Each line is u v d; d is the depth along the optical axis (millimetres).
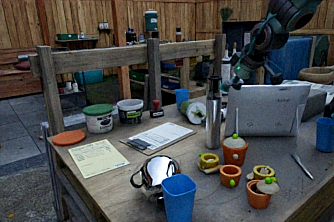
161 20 6706
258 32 580
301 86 827
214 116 816
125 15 6049
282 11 530
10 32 4725
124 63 1260
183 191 551
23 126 3191
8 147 2639
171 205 493
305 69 1944
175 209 494
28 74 4539
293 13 512
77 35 5143
